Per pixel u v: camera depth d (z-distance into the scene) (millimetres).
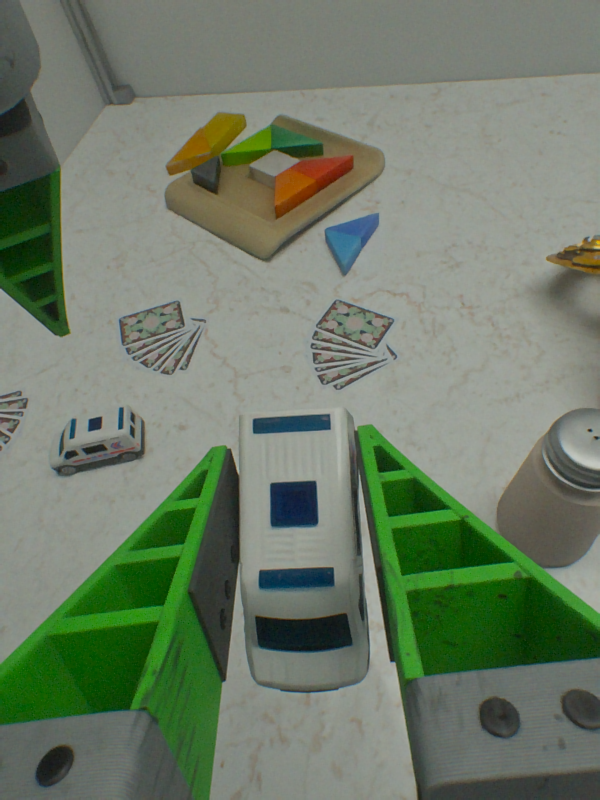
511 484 312
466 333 433
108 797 62
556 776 57
